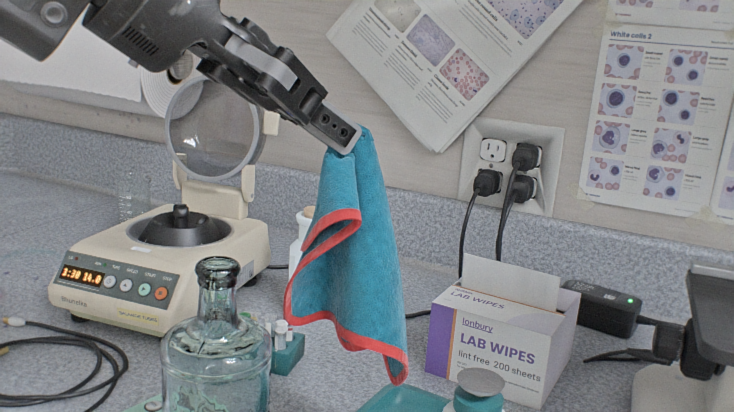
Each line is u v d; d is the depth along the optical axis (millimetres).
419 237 1005
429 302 896
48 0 354
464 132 963
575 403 698
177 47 385
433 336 719
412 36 940
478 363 702
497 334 684
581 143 903
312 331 800
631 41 849
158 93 1007
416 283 950
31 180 1269
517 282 719
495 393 538
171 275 731
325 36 1014
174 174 902
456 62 924
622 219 905
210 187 897
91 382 674
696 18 815
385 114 1005
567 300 739
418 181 1009
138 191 1203
